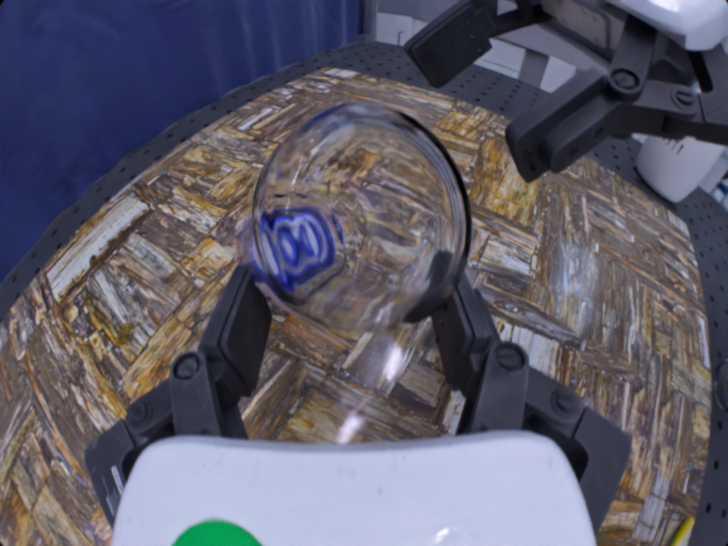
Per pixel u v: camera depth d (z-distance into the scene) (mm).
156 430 62
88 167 317
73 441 146
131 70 292
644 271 258
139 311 220
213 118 419
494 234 277
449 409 187
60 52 179
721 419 146
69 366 183
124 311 219
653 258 271
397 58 601
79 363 186
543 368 202
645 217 315
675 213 336
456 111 430
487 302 235
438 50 108
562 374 198
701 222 334
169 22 294
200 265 250
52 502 108
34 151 217
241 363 86
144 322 215
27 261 250
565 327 221
